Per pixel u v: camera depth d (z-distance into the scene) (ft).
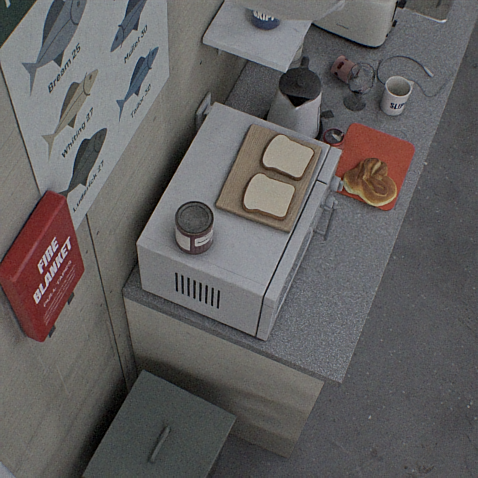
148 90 5.614
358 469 9.296
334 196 7.517
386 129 7.910
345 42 8.418
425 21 8.619
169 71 5.932
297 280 7.092
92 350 6.831
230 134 6.711
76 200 5.096
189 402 7.799
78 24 4.137
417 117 7.999
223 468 9.233
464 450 9.452
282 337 6.835
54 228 4.544
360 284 7.102
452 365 9.951
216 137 6.690
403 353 9.998
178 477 7.456
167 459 7.530
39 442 6.353
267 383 7.422
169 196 6.402
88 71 4.496
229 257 6.173
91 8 4.211
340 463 9.320
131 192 6.188
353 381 9.798
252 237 6.263
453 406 9.702
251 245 6.230
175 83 6.191
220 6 6.551
